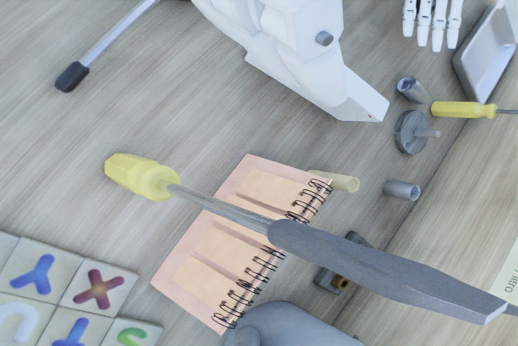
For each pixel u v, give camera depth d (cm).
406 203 59.4
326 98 9.2
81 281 28.2
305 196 31.2
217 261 31.4
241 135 36.0
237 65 33.4
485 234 50.7
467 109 52.2
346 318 54.2
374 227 55.2
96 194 28.1
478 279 47.1
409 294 8.1
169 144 31.3
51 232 26.3
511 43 68.3
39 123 23.8
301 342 36.4
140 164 22.6
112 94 26.8
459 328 44.4
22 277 25.0
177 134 31.5
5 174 23.1
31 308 25.9
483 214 52.8
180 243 34.2
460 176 59.4
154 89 28.9
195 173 33.8
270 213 31.2
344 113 40.8
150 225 32.1
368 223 53.9
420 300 7.9
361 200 51.4
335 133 44.5
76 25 23.4
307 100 40.2
